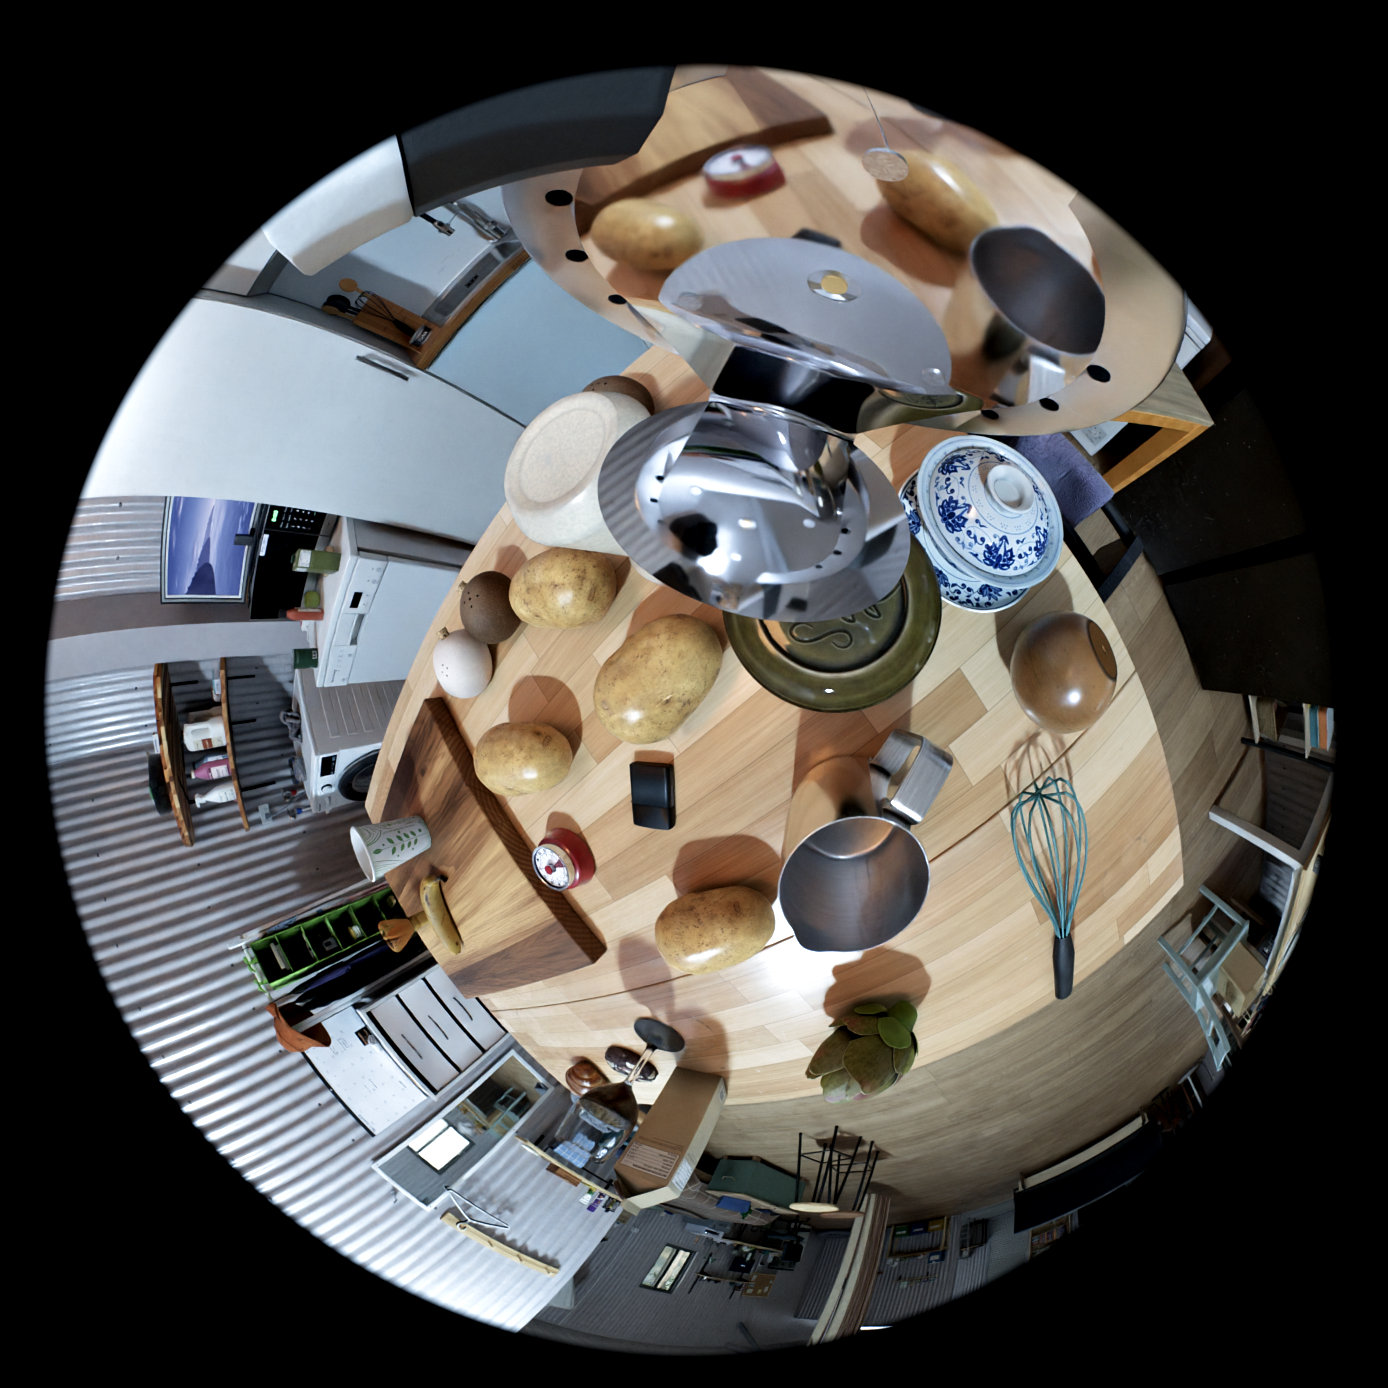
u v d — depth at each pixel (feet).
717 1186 4.040
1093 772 0.566
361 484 2.158
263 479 1.201
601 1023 1.293
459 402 2.231
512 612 1.051
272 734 4.159
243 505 1.451
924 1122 3.242
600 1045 1.337
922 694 0.747
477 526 3.774
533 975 1.261
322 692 3.831
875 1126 3.659
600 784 1.093
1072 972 0.503
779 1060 0.978
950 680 0.718
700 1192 3.910
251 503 1.537
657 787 0.975
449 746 1.257
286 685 4.154
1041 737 0.632
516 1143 2.765
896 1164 3.410
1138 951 1.823
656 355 0.868
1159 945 1.576
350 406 1.440
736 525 0.213
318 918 2.677
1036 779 0.647
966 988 0.718
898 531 0.209
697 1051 1.111
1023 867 0.628
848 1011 0.869
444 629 1.065
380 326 1.247
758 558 0.216
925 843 0.768
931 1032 0.758
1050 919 0.559
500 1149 2.504
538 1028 1.535
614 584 0.901
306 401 1.051
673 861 1.031
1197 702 1.545
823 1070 0.637
